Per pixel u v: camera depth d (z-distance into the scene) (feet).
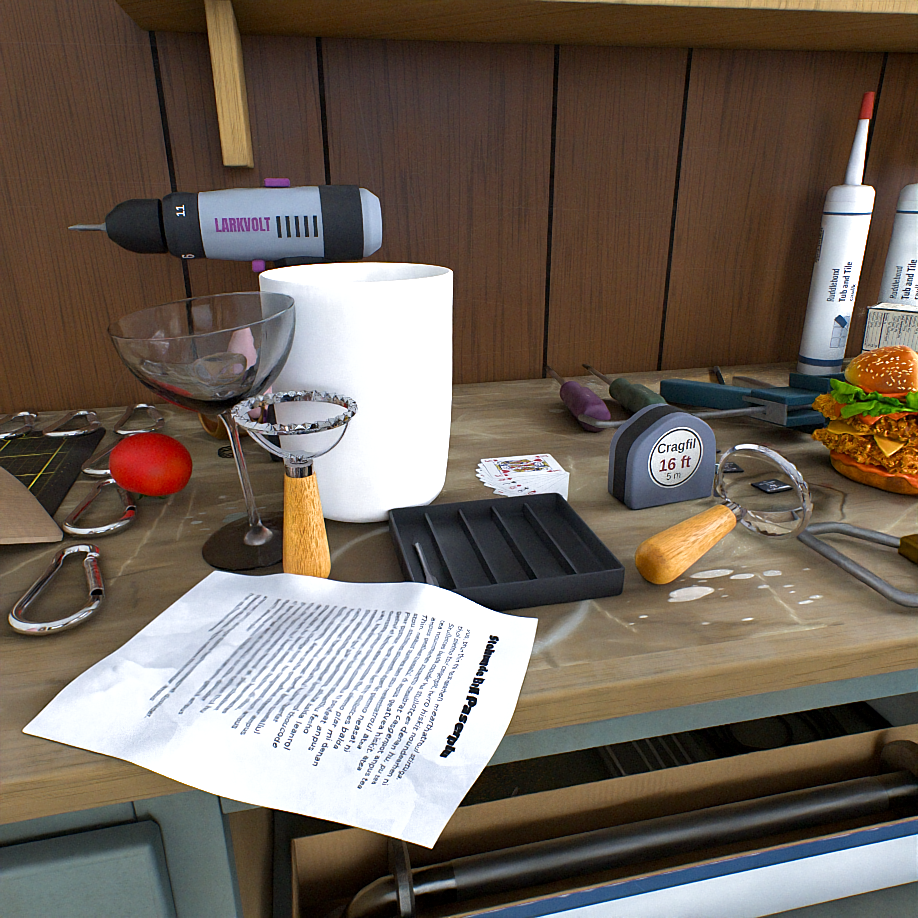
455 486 1.922
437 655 1.242
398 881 1.969
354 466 1.595
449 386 1.693
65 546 1.625
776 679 1.249
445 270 1.702
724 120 2.786
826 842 2.146
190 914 1.224
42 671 1.216
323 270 1.819
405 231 2.667
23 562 1.560
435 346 1.591
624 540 1.633
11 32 2.215
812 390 2.216
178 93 2.362
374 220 1.930
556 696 1.163
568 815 2.351
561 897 1.977
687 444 1.761
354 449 1.578
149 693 1.153
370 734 1.096
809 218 3.005
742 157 2.852
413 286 1.498
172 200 1.832
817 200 2.985
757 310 3.101
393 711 1.108
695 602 1.396
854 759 2.564
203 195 1.860
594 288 2.905
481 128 2.602
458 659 1.232
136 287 2.534
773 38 2.489
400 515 1.663
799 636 1.293
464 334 2.853
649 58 2.646
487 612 1.332
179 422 2.437
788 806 2.290
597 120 2.681
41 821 1.098
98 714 1.107
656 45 2.593
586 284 2.892
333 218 1.890
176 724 1.088
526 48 2.544
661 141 2.760
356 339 1.491
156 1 1.899
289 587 1.424
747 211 2.935
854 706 3.025
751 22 2.217
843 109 2.875
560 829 2.365
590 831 2.219
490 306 2.836
